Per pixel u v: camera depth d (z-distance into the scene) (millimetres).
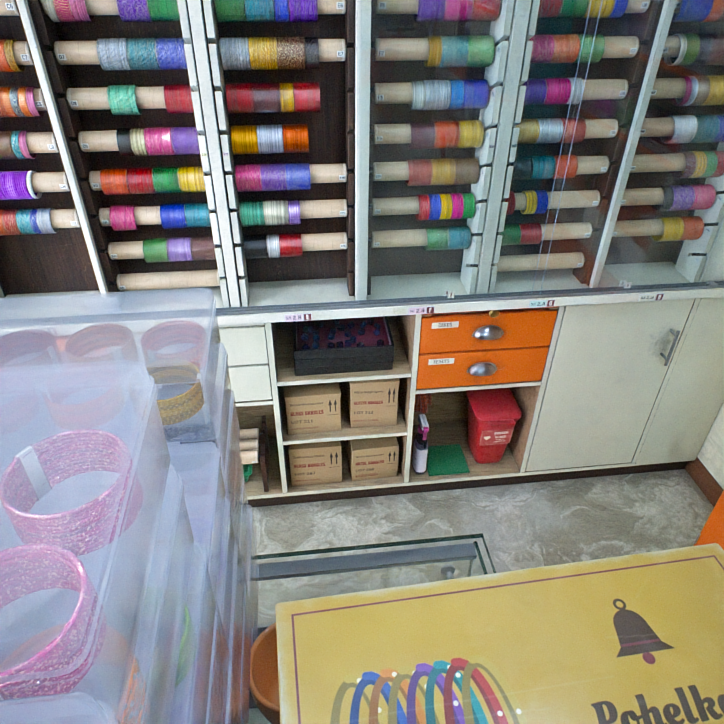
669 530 2207
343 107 1577
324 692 254
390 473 2262
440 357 1918
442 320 1833
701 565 306
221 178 1494
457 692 254
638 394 2125
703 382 2131
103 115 1518
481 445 2259
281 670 261
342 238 1684
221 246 1619
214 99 1401
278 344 2069
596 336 1945
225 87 1514
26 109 1382
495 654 268
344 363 1917
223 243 1596
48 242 1695
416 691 254
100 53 1334
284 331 2135
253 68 1401
